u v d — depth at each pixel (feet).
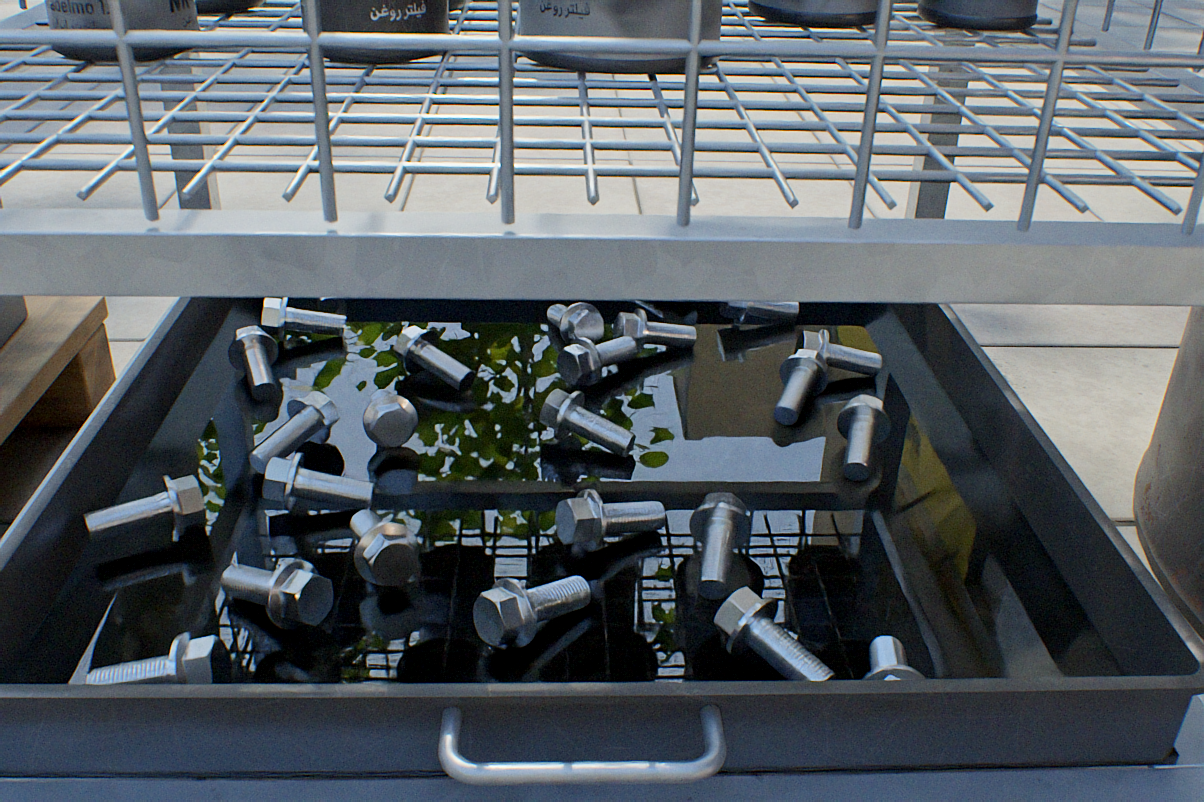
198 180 1.121
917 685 1.410
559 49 0.965
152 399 2.159
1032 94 1.563
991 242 1.059
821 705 1.430
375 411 2.119
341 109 1.366
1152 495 2.629
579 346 2.376
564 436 2.197
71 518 1.791
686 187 1.027
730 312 2.654
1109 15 2.011
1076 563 1.810
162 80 1.505
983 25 1.941
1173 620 1.534
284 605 1.643
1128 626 1.642
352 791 1.443
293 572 1.665
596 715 1.423
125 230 1.022
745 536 1.866
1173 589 2.449
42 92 1.414
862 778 1.486
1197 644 1.491
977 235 1.072
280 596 1.644
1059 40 0.978
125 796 1.423
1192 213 1.060
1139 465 2.900
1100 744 1.487
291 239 1.029
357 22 1.557
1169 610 1.553
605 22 1.515
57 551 1.739
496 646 1.627
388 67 1.606
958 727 1.460
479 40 0.958
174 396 2.287
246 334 2.346
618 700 1.385
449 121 1.352
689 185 1.029
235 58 1.605
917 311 2.611
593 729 1.434
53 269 1.033
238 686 1.375
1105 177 1.217
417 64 1.607
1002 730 1.466
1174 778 1.497
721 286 1.069
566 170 1.187
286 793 1.437
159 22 1.566
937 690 1.403
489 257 1.045
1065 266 1.073
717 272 1.062
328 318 2.541
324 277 1.048
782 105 1.459
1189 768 1.513
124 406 2.016
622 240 1.042
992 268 1.071
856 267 1.065
